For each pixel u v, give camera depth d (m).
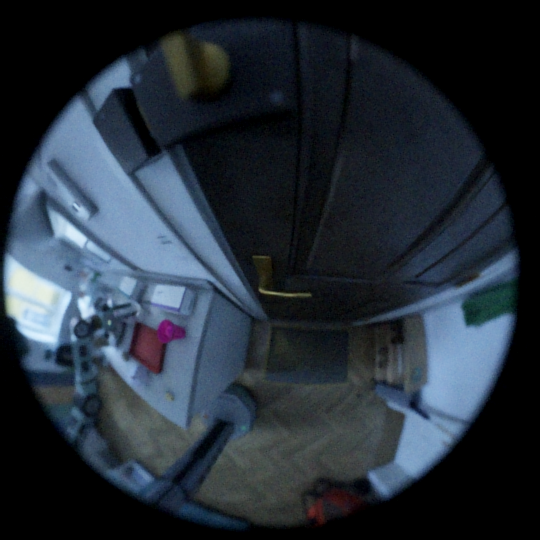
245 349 1.038
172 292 0.411
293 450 0.489
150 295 0.514
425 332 0.473
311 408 0.729
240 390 0.791
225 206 0.159
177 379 0.312
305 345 1.062
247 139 0.079
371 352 0.879
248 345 1.133
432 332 0.405
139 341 0.389
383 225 0.132
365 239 0.168
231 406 0.655
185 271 0.411
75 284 0.856
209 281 0.464
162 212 0.152
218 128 0.060
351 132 0.055
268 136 0.075
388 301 0.425
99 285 0.748
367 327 1.019
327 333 1.080
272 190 0.130
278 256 0.253
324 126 0.062
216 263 0.284
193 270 0.389
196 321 0.425
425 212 0.080
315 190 0.130
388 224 0.127
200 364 0.377
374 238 0.160
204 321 0.426
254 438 0.608
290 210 0.152
